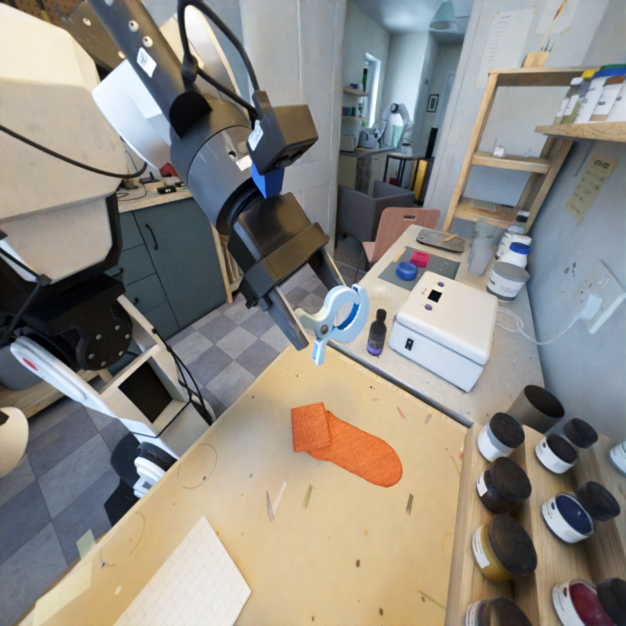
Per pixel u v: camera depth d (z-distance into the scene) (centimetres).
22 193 27.1
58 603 26.1
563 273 65.5
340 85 203.3
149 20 16.7
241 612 26.3
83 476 111.1
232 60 203.6
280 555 29.8
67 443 121.4
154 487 34.6
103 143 33.0
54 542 94.1
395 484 36.3
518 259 78.0
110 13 16.0
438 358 49.9
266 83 144.7
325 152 212.5
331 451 39.1
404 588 28.3
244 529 31.5
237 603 26.5
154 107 19.8
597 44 109.1
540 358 61.8
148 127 20.9
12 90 24.1
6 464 23.6
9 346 114.9
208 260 182.6
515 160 101.6
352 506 34.0
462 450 40.6
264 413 43.8
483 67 147.5
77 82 28.7
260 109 16.4
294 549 30.3
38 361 40.1
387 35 411.5
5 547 92.4
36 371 42.8
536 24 129.4
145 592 26.7
